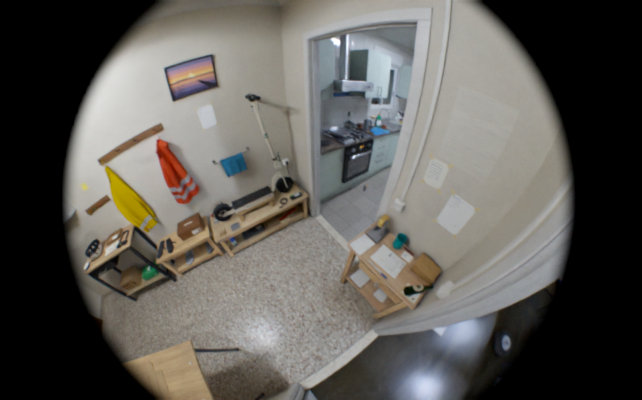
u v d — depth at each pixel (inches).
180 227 53.87
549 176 6.56
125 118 24.71
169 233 56.21
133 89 22.15
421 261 32.66
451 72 15.05
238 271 64.33
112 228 33.73
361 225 84.22
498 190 16.22
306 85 45.11
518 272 7.14
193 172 52.52
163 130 36.65
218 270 63.58
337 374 34.73
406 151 29.53
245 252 72.01
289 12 31.48
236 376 31.37
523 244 8.10
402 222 38.69
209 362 33.02
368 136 85.81
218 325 45.08
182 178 48.69
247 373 33.04
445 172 24.19
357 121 103.45
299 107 55.03
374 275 37.53
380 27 19.48
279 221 81.36
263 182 78.10
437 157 24.51
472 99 14.63
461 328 38.46
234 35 32.42
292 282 62.09
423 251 35.47
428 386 25.30
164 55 23.09
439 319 17.59
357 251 38.82
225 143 55.46
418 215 33.50
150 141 35.00
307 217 88.70
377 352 39.53
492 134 14.31
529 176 10.89
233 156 57.79
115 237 33.44
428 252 34.10
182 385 12.42
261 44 39.62
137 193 38.70
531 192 9.95
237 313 50.18
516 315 30.84
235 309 51.31
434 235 31.15
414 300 28.19
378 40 69.04
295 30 34.90
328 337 45.34
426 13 11.36
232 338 42.25
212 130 49.18
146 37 15.31
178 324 40.94
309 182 74.64
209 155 53.66
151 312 40.49
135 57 16.81
